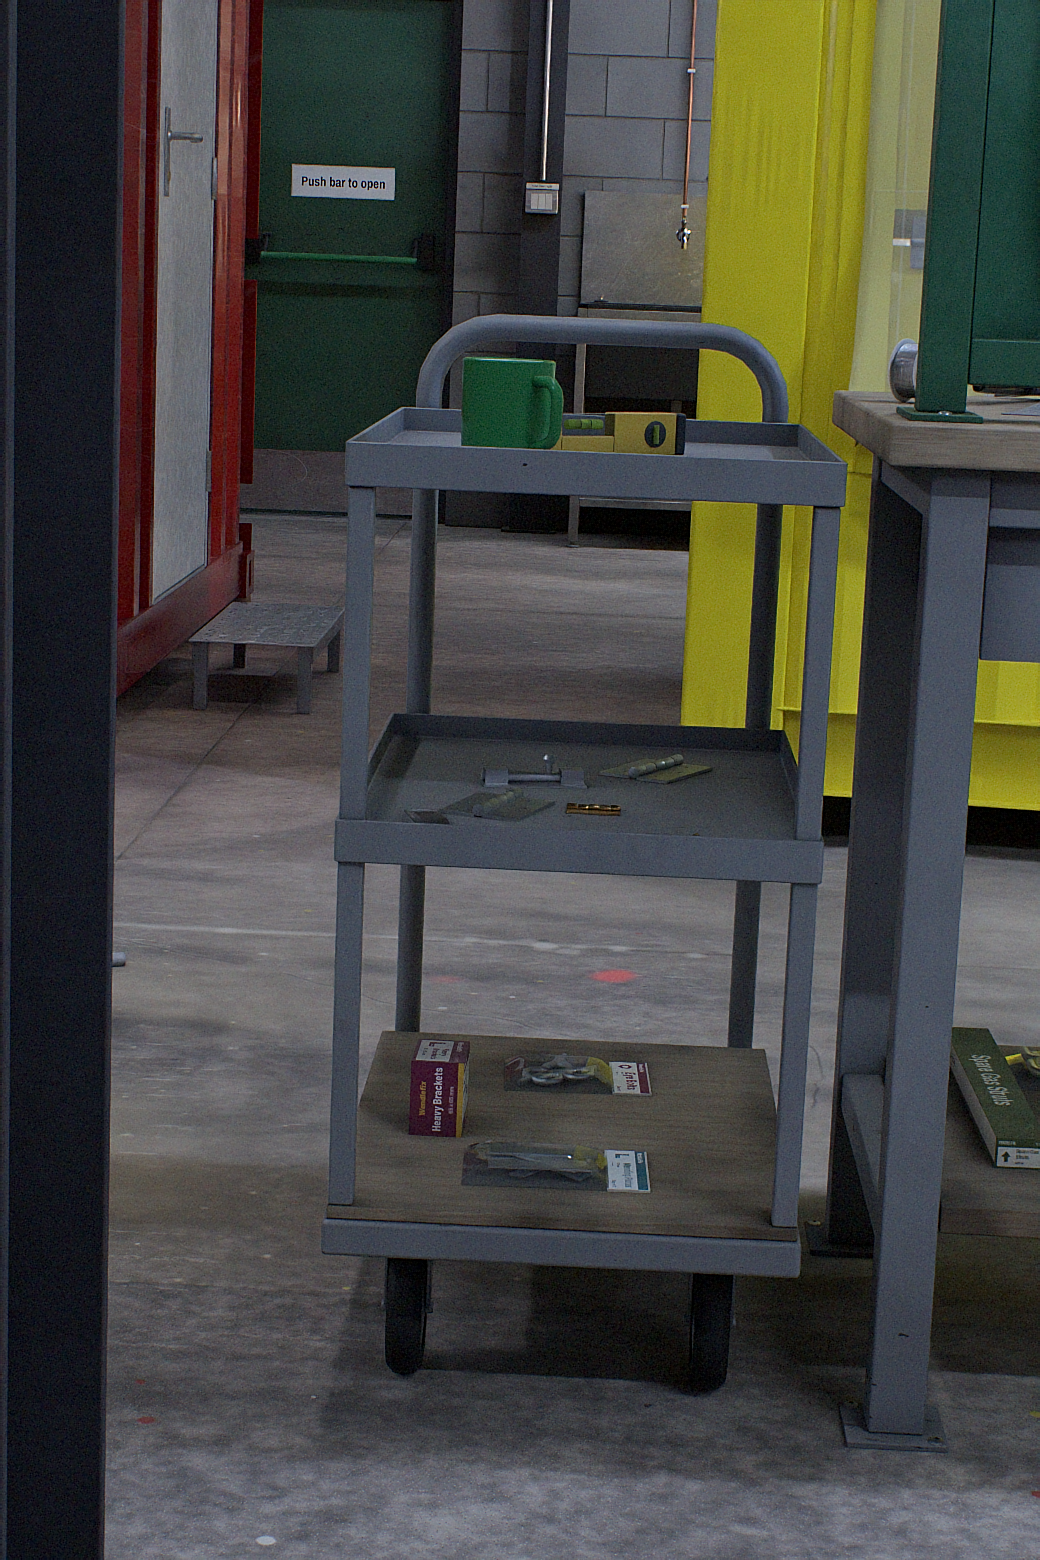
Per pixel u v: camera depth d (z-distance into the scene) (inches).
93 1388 56.28
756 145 188.80
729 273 190.58
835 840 200.90
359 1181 98.33
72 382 52.61
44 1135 55.34
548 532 421.00
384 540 401.72
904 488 101.43
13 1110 55.27
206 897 175.14
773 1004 155.05
